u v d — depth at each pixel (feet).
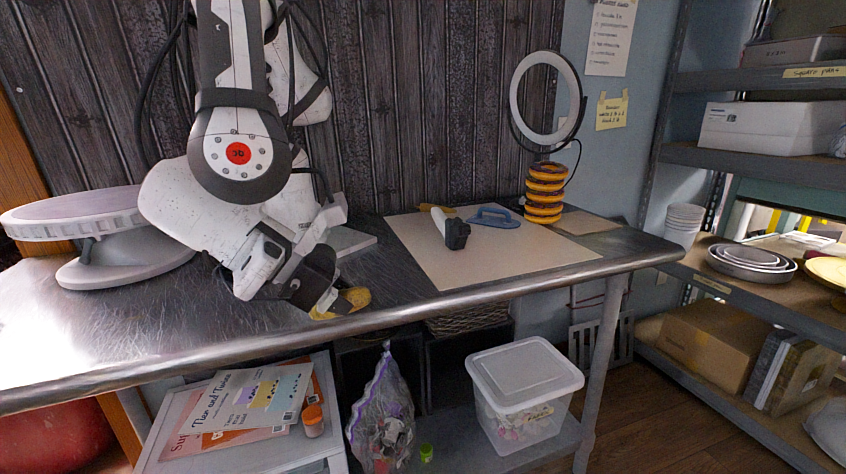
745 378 4.405
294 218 2.663
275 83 2.352
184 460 2.512
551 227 3.204
